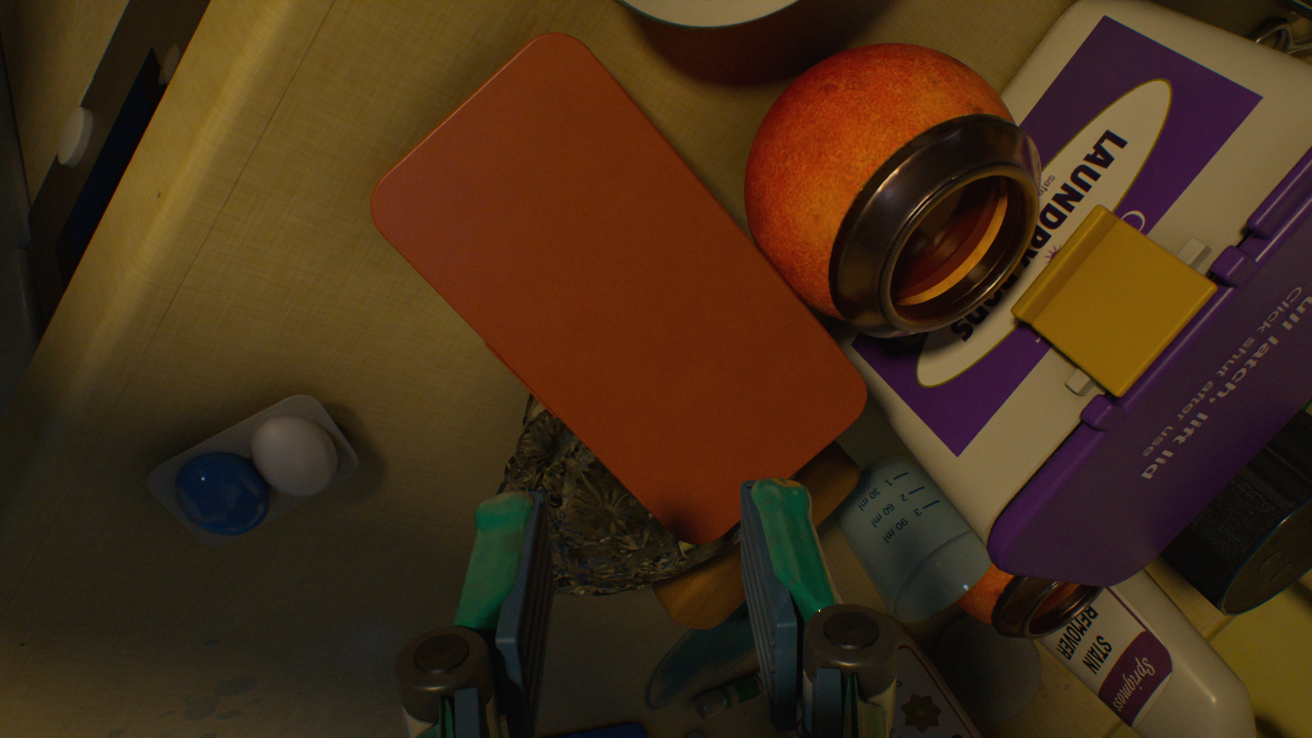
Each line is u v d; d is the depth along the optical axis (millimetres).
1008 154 306
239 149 280
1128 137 362
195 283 298
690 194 304
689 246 308
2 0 598
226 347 315
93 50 451
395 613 429
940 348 397
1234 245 329
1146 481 384
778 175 319
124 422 315
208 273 298
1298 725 634
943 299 344
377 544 399
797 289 337
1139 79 363
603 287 308
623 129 297
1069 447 351
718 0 295
